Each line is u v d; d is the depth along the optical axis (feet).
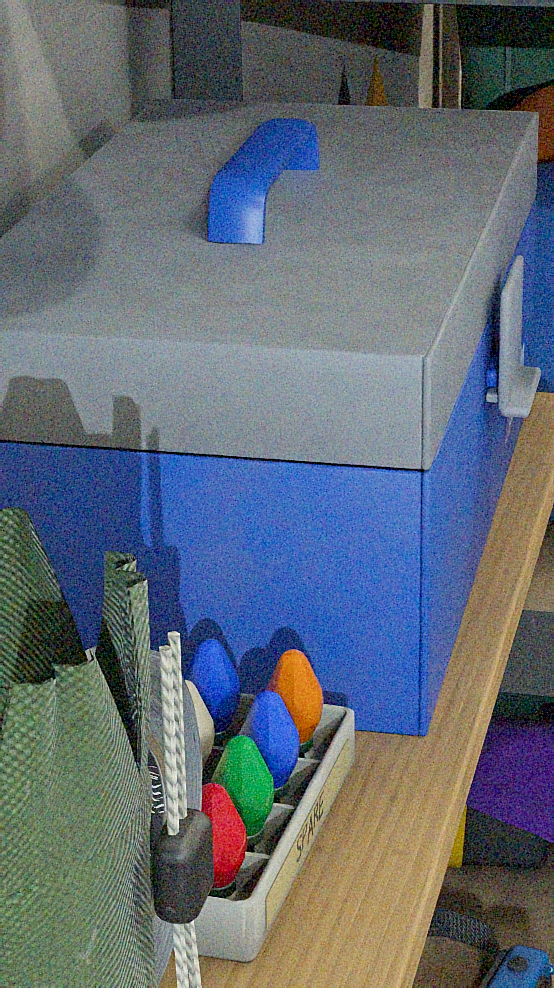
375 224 2.837
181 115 3.390
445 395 2.518
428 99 6.653
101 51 3.494
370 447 2.438
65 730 1.344
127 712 1.520
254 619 2.562
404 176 3.045
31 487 2.556
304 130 2.988
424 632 2.518
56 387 2.495
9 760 1.315
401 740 2.571
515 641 3.888
